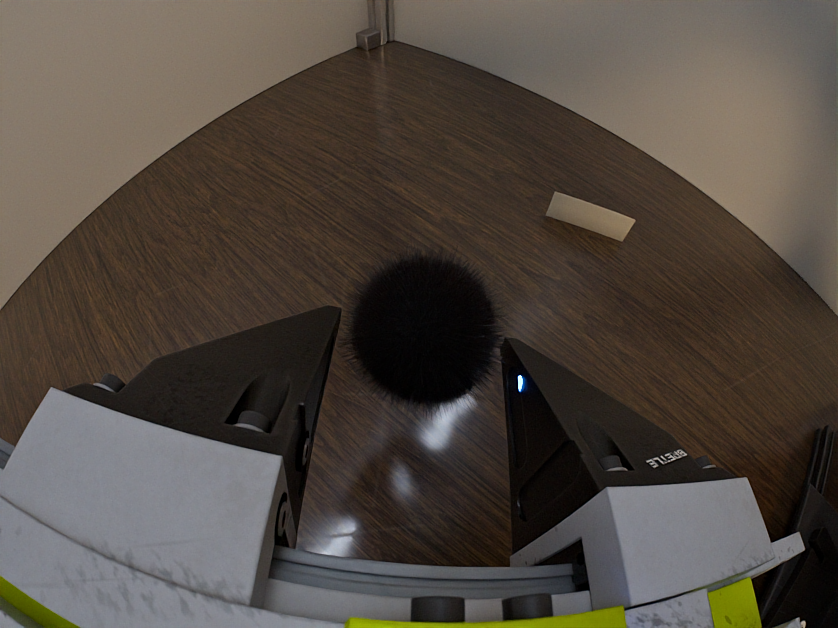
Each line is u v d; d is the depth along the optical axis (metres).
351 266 0.307
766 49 0.200
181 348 0.271
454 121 0.405
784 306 0.297
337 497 0.225
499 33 0.409
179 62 0.327
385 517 0.220
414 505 0.224
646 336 0.280
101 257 0.317
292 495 0.060
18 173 0.238
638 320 0.287
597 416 0.078
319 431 0.245
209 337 0.276
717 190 0.353
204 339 0.275
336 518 0.219
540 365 0.099
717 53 0.244
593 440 0.073
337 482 0.230
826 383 0.253
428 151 0.377
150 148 0.371
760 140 0.270
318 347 0.083
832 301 0.291
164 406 0.051
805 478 0.209
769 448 0.229
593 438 0.073
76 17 0.191
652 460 0.063
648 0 0.255
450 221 0.330
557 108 0.430
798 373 0.260
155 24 0.269
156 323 0.281
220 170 0.369
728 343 0.276
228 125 0.412
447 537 0.214
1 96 0.173
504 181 0.357
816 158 0.226
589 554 0.052
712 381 0.260
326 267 0.307
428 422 0.250
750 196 0.321
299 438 0.067
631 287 0.302
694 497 0.053
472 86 0.448
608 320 0.286
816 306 0.298
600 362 0.270
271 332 0.084
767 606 0.146
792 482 0.212
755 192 0.313
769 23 0.178
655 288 0.302
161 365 0.061
